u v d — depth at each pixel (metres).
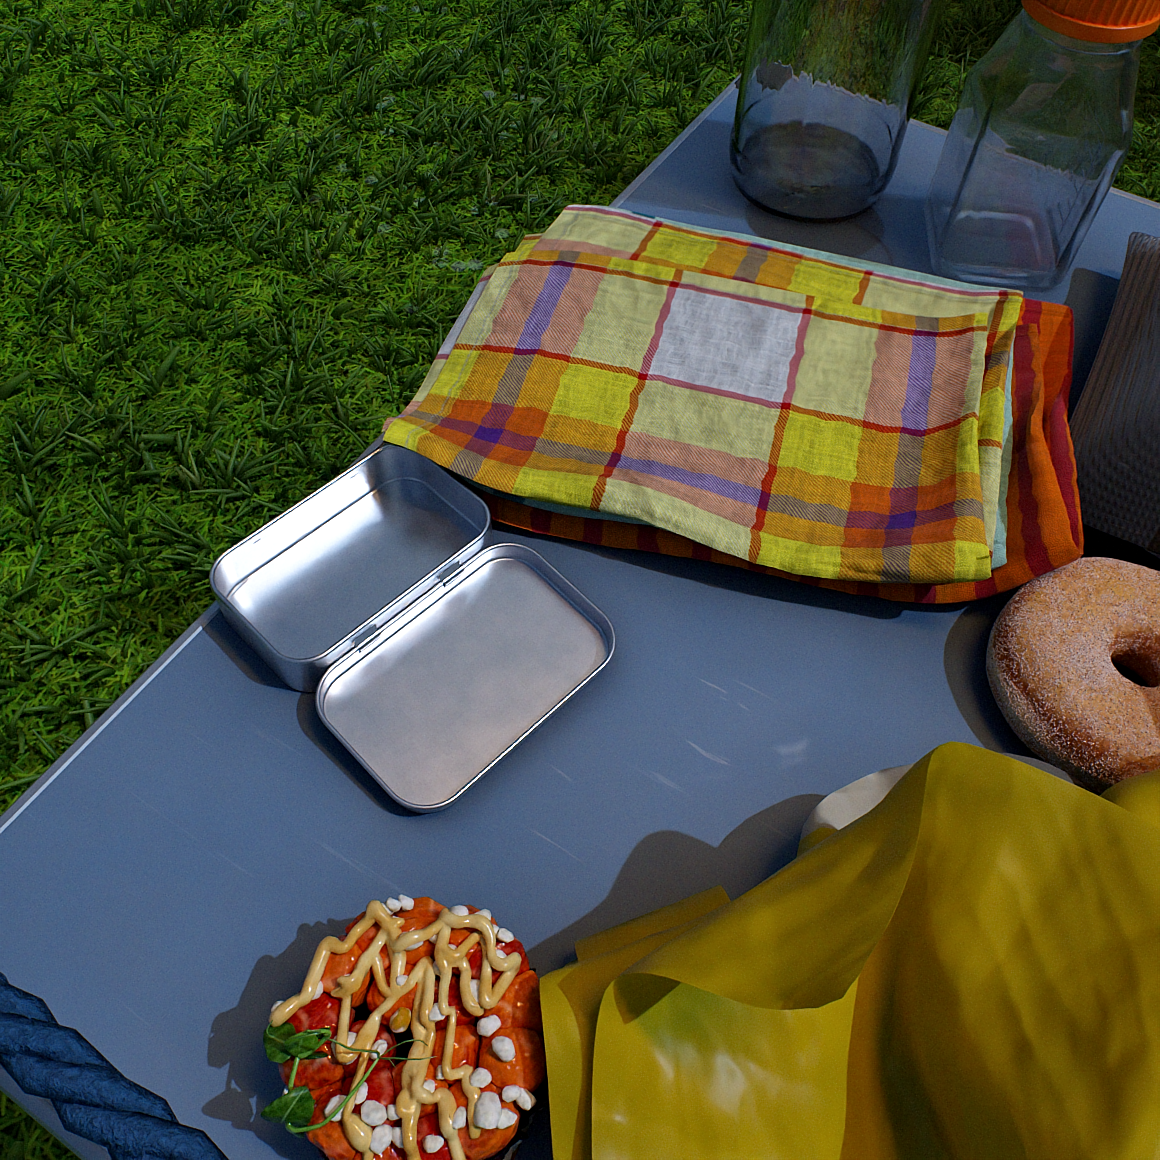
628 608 0.388
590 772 0.350
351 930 0.278
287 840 0.333
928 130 0.577
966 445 0.401
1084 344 0.480
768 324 0.460
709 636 0.382
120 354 1.327
